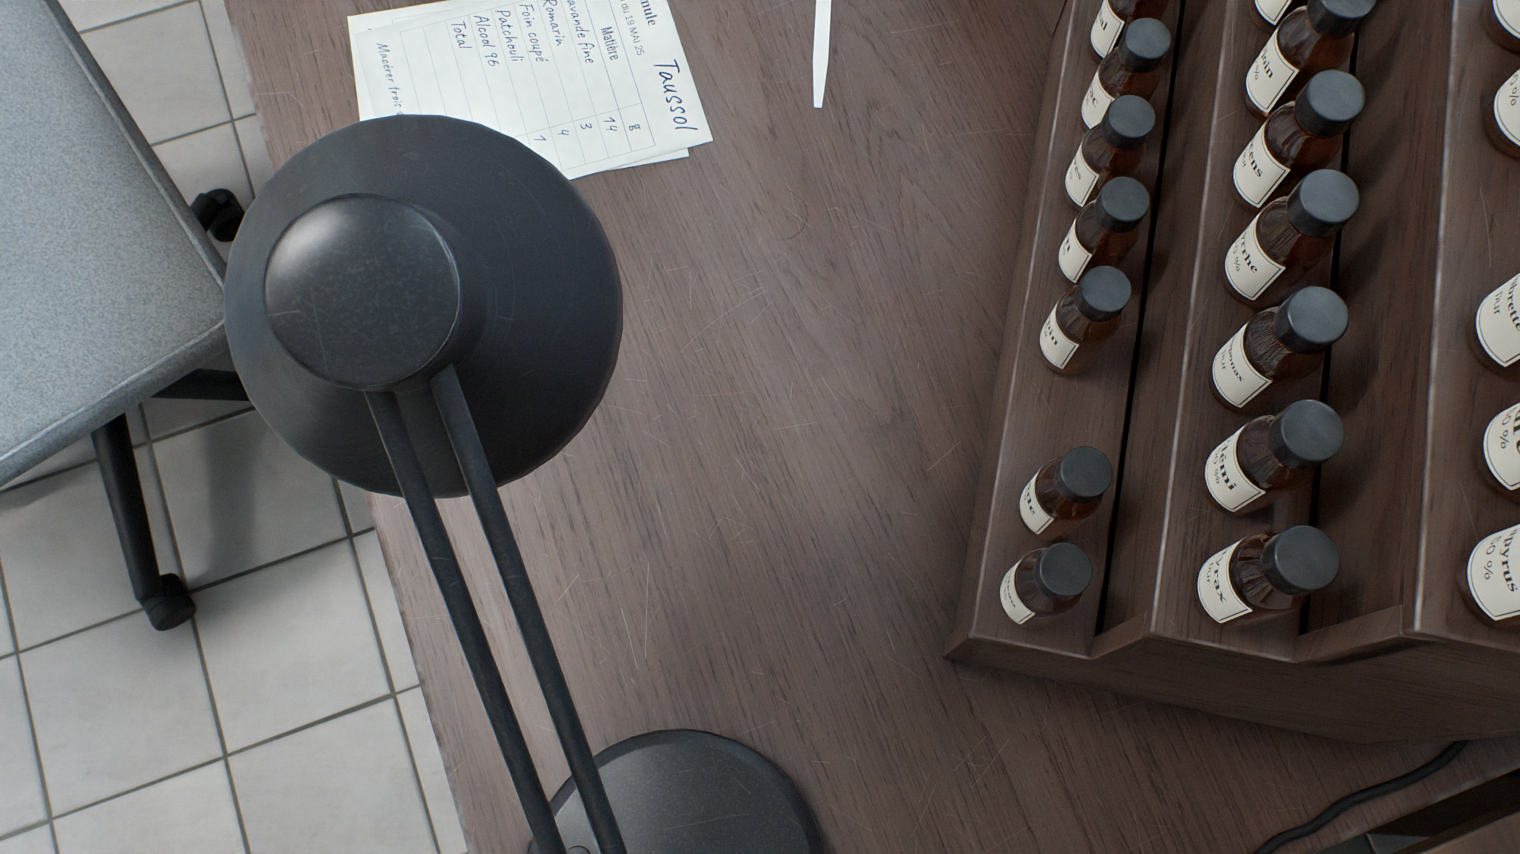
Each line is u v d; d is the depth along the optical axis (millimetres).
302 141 834
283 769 1443
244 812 1429
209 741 1450
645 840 693
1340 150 608
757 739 730
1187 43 722
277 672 1473
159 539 1515
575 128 838
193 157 1659
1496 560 416
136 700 1462
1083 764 729
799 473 775
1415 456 464
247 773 1441
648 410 785
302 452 424
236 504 1529
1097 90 688
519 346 392
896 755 729
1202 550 551
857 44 861
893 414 787
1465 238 480
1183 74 716
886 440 782
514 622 747
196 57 1701
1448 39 508
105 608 1491
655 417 784
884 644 747
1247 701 666
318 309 325
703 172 832
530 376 403
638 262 813
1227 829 720
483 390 390
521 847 712
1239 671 584
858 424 785
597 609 750
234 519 1524
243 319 405
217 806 1430
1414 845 741
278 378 397
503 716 386
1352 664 515
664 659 742
